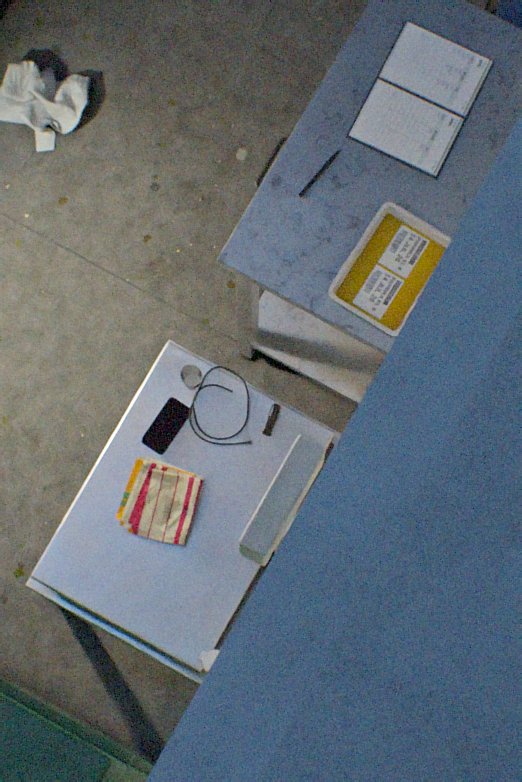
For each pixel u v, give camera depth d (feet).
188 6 17.960
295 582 7.029
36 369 17.260
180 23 17.925
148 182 17.614
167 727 16.644
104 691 16.700
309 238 14.280
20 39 17.882
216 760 6.900
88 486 15.378
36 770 10.369
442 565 7.046
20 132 17.700
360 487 7.101
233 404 15.519
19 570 16.902
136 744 16.612
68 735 10.416
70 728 12.585
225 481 15.395
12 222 17.528
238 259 14.244
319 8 17.967
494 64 14.567
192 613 15.185
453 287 7.254
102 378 17.248
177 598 15.208
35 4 17.953
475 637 6.995
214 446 15.451
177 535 15.242
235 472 15.410
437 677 6.965
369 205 14.335
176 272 17.447
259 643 6.984
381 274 14.211
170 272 17.447
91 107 17.753
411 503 7.090
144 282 17.426
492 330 7.222
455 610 7.014
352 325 14.152
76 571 15.243
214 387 15.546
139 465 15.399
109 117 17.735
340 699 6.947
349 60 14.561
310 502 7.088
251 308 15.505
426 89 14.482
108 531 15.308
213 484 15.390
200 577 15.242
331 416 17.198
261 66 17.846
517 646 6.990
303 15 17.951
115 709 16.670
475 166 14.403
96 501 15.355
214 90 17.796
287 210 14.321
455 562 7.049
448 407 7.163
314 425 15.491
